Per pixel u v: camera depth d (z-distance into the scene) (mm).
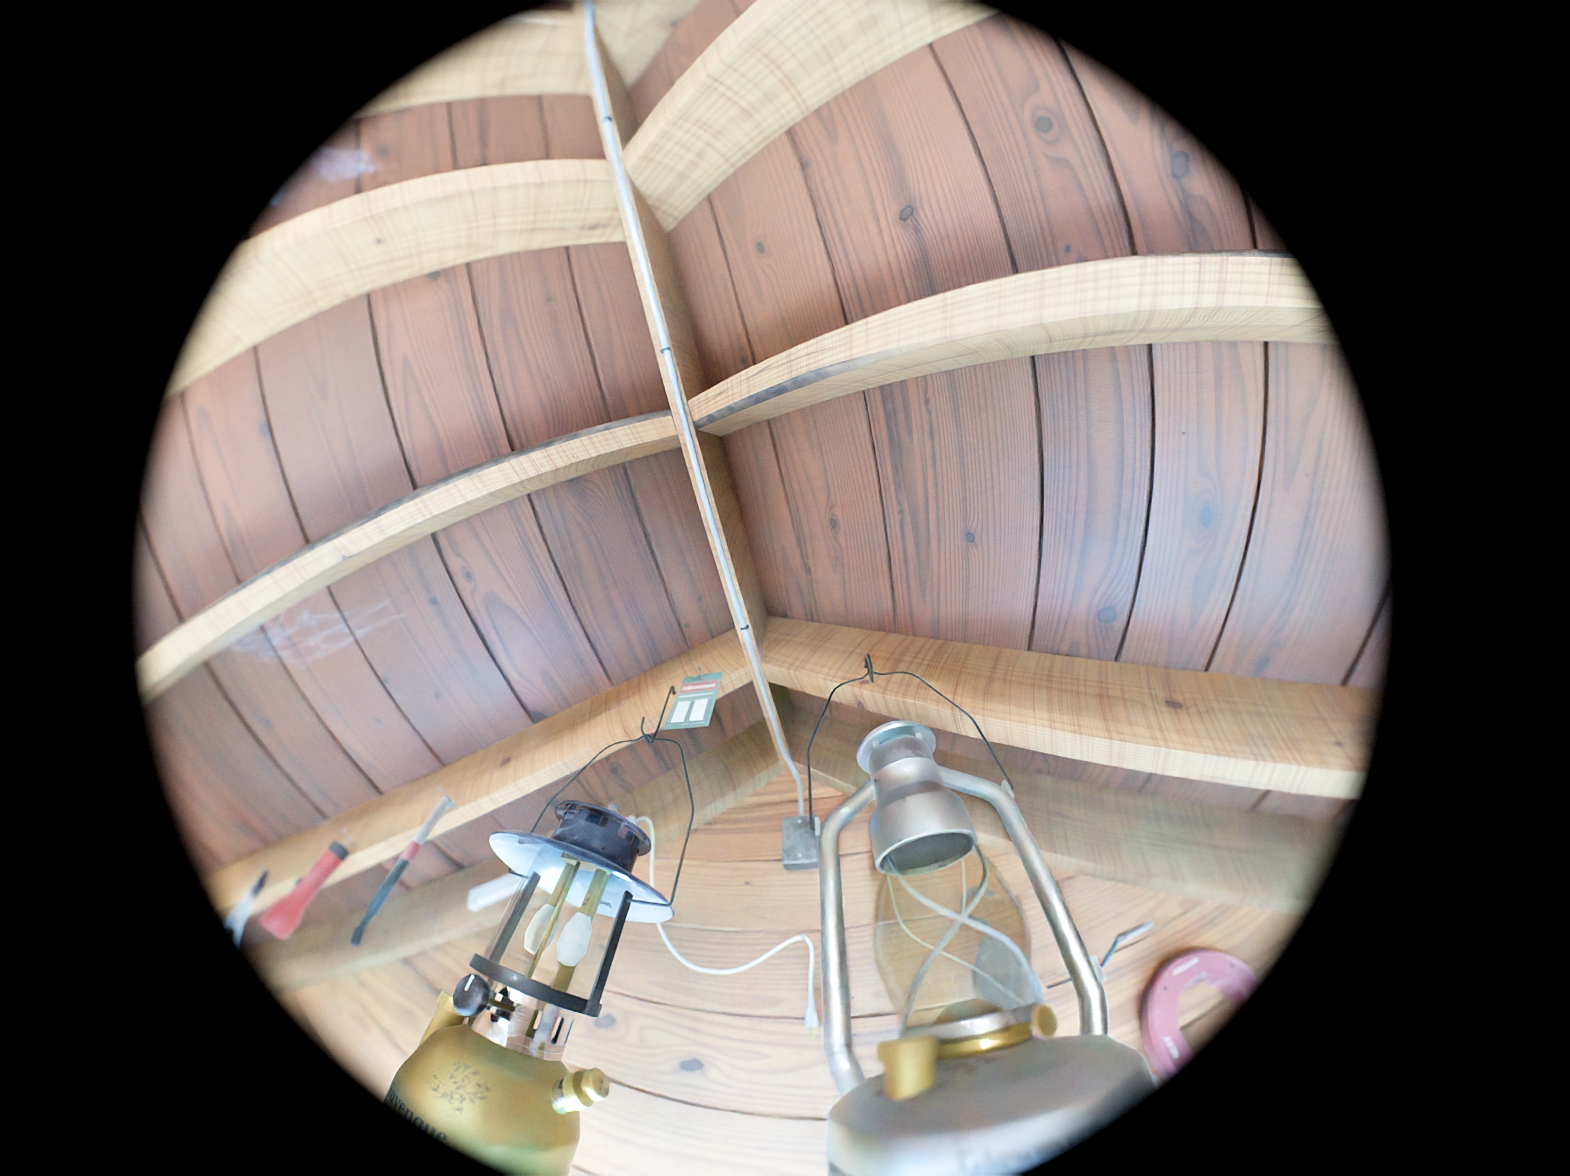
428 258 272
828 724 802
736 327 500
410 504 299
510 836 242
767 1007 311
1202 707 222
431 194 179
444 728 485
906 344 247
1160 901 229
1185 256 79
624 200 301
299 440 258
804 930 418
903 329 242
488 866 537
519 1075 80
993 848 443
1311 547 123
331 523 322
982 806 487
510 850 262
